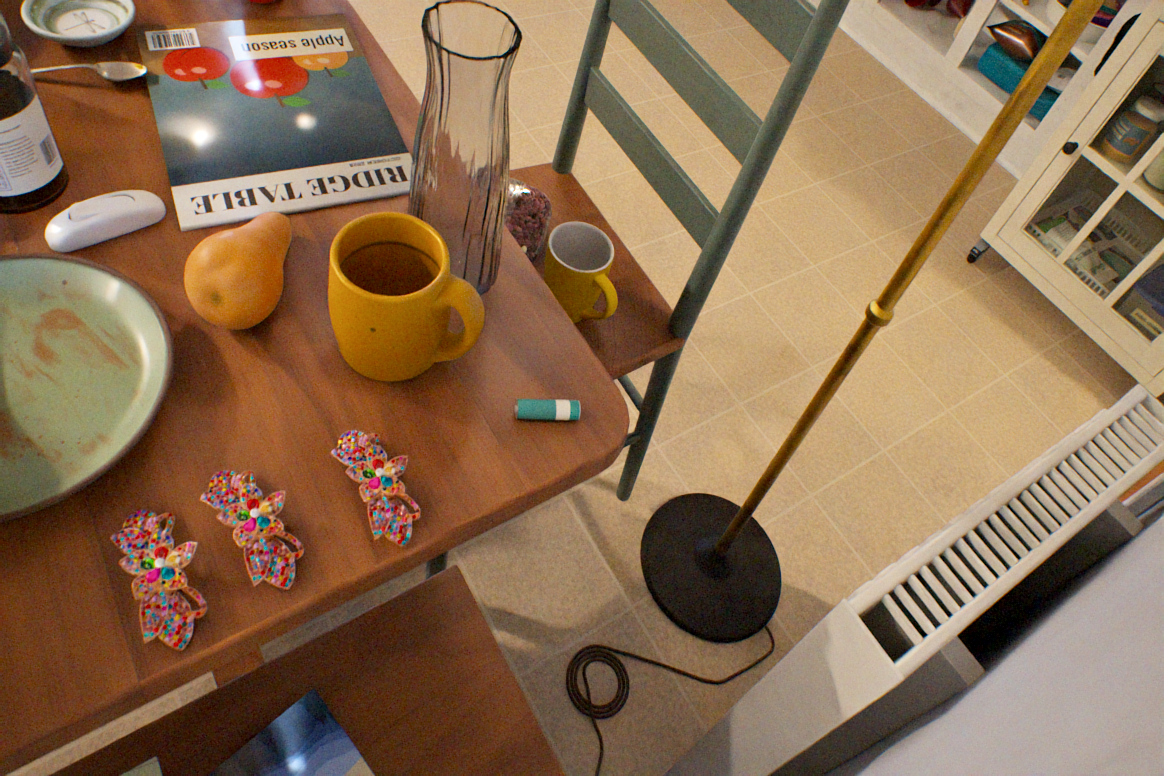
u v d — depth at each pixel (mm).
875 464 1612
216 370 562
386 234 575
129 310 561
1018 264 1970
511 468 561
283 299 611
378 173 708
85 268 567
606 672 1257
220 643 456
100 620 451
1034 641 598
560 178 1240
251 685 726
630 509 1441
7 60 546
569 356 631
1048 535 683
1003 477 1657
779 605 1384
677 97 2273
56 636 441
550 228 1167
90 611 452
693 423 1585
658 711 1236
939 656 658
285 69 770
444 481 544
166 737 689
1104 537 791
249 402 552
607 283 977
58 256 566
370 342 540
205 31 782
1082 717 302
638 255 1847
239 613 467
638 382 1621
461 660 775
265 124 718
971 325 1926
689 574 1358
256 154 693
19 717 415
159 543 467
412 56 2144
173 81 729
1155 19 1576
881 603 647
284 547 485
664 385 1172
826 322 1834
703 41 2490
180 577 457
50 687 426
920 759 486
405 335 539
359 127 740
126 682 434
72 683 429
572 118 1178
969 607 624
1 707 416
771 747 761
